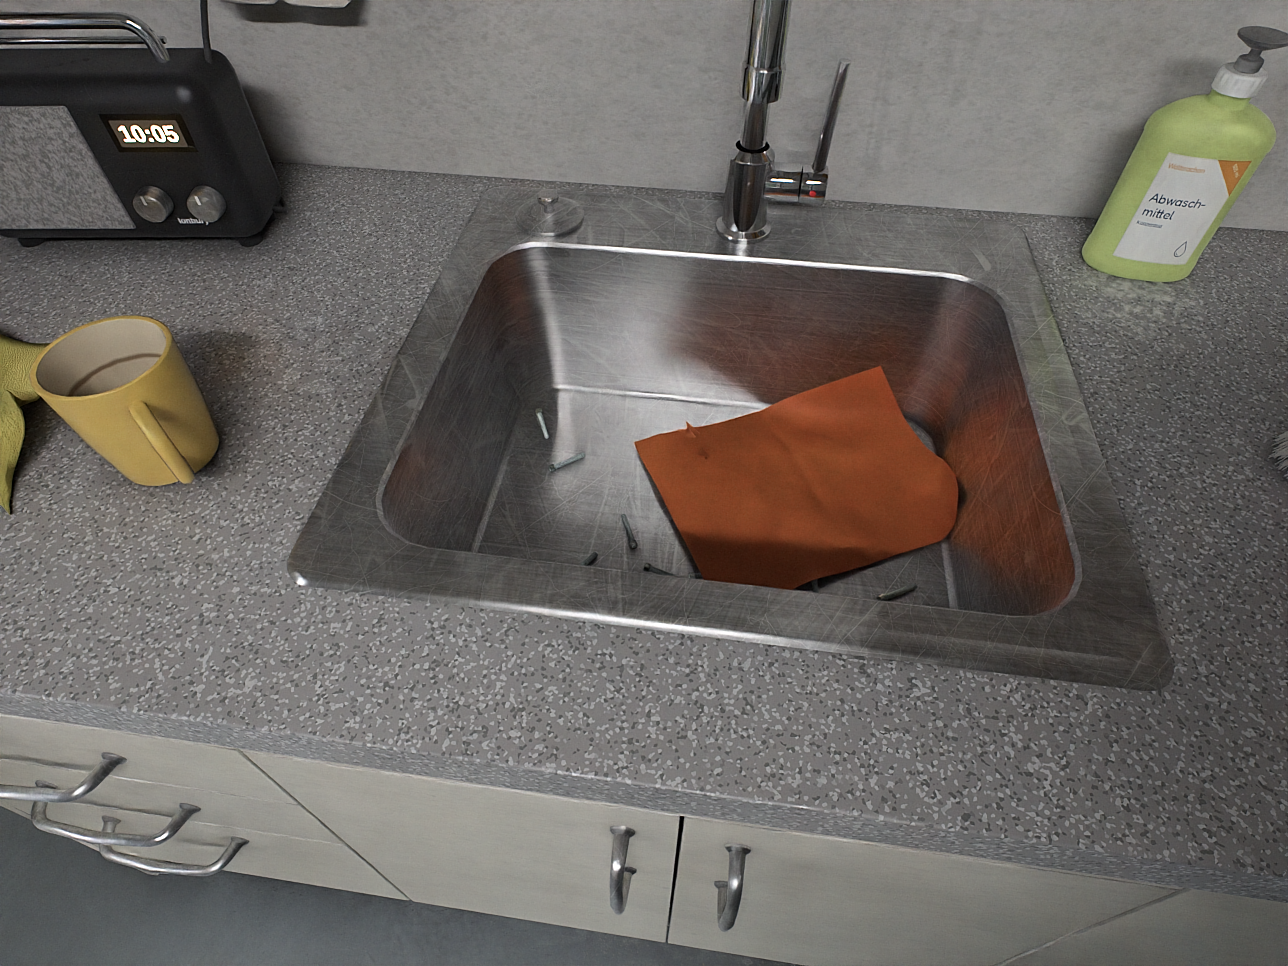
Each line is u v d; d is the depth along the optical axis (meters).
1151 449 0.536
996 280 0.665
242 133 0.654
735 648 0.437
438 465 0.605
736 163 0.655
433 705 0.415
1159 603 0.455
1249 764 0.392
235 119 0.642
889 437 0.768
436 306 0.642
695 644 0.438
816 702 0.415
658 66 0.688
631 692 0.419
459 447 0.646
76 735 0.616
